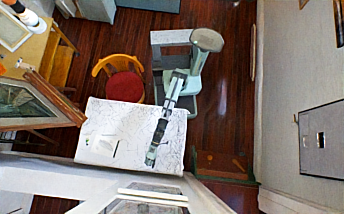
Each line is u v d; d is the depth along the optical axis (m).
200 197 1.146
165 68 1.919
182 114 1.846
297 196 1.507
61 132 2.534
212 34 1.280
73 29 2.880
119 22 2.930
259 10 2.942
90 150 1.748
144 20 2.950
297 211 1.359
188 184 1.664
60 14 2.932
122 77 2.203
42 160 2.067
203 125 2.610
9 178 1.403
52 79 2.510
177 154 1.762
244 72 2.803
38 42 2.018
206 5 3.044
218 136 2.583
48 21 2.078
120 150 1.756
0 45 1.998
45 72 2.168
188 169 2.475
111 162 1.727
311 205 1.289
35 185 1.398
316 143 1.363
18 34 1.995
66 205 1.852
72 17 2.926
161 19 2.963
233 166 2.225
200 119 2.627
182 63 1.936
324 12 1.614
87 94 2.660
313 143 1.391
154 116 1.836
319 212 1.172
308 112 1.480
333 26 1.500
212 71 2.792
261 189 1.885
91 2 2.490
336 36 1.431
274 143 2.122
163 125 1.507
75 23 2.904
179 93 1.726
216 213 0.791
